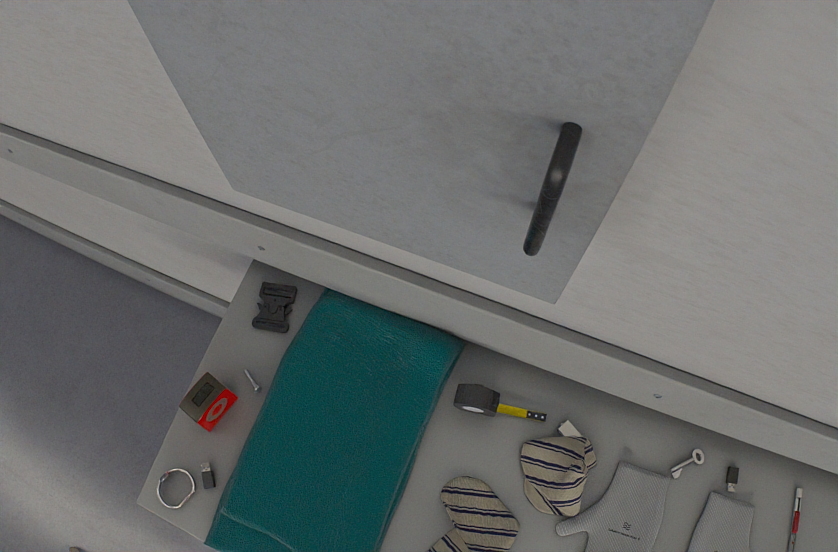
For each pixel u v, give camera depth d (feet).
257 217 2.592
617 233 1.576
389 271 2.471
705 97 1.007
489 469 2.691
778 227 1.234
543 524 2.584
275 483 2.636
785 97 0.907
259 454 2.684
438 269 2.345
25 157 3.138
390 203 1.366
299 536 2.542
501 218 1.222
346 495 2.607
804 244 1.238
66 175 3.104
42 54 1.913
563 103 0.831
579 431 2.734
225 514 2.584
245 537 2.560
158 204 2.856
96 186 3.042
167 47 1.093
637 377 2.361
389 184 1.282
